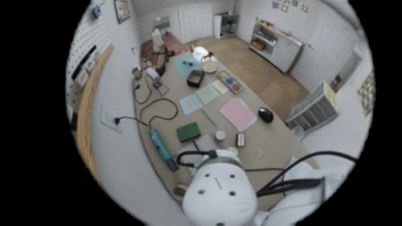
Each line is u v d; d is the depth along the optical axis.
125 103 0.321
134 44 0.790
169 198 0.152
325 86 0.663
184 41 2.478
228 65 2.032
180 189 0.199
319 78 1.373
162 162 0.262
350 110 0.260
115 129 0.167
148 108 0.402
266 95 1.617
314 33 1.049
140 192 0.079
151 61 0.882
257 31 2.236
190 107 0.432
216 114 0.423
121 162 0.109
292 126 1.170
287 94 1.665
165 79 0.526
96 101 0.115
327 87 0.659
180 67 0.593
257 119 0.416
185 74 0.557
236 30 2.954
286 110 1.440
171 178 0.226
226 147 0.336
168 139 0.330
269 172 0.259
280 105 1.500
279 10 1.475
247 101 0.474
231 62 2.105
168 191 0.189
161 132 0.343
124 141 0.186
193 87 0.505
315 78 1.470
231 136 0.365
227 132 0.375
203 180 0.066
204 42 2.646
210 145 0.331
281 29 1.771
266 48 2.434
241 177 0.073
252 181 0.241
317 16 0.820
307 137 0.823
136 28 1.015
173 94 0.468
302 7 0.974
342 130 0.273
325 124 0.615
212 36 2.959
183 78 0.539
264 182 0.231
